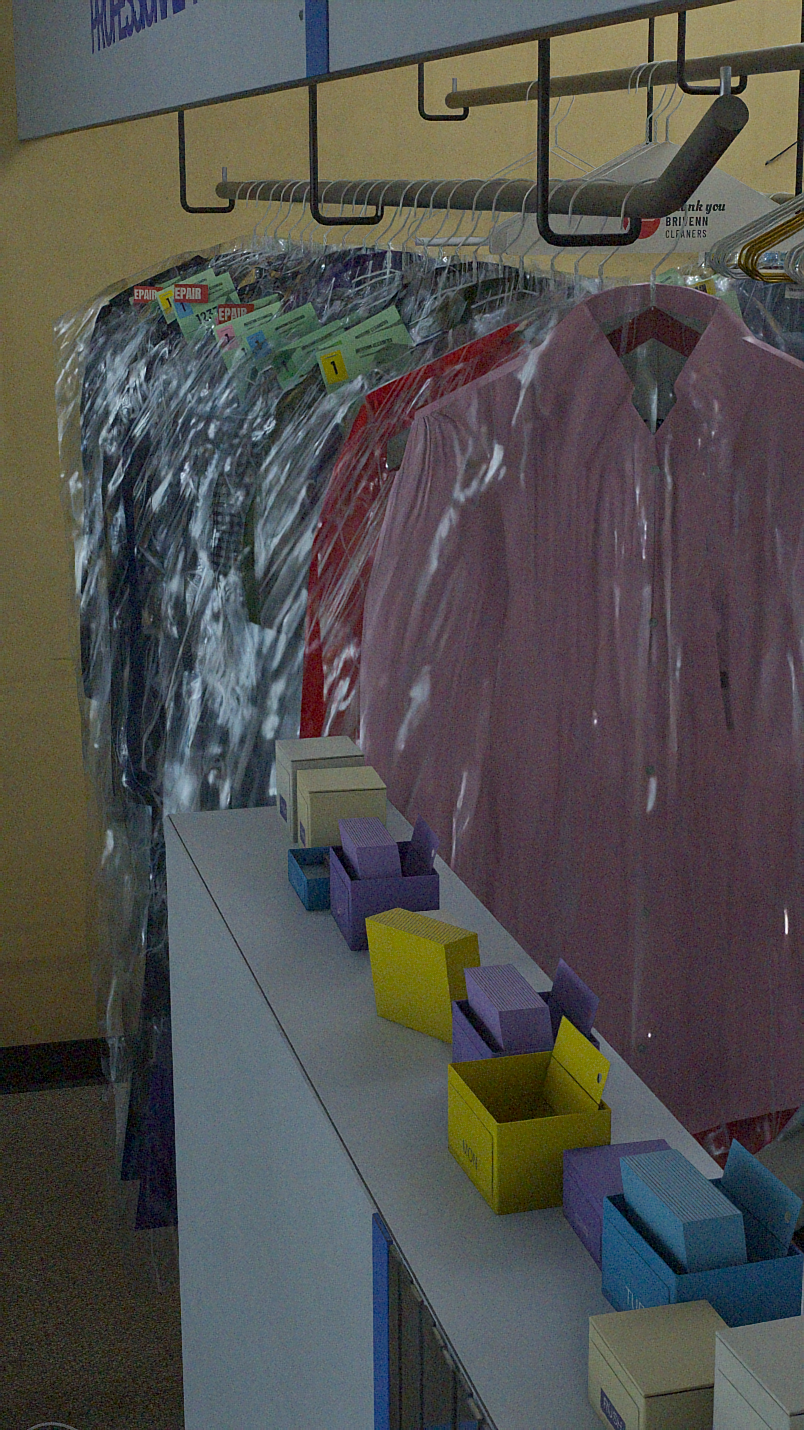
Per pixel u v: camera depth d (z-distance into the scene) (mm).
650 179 1611
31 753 4334
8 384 4158
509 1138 910
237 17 1848
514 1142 911
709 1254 789
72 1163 4160
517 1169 914
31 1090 4487
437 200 2150
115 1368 3441
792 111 4421
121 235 4146
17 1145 4239
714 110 1468
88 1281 3714
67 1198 4017
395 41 1345
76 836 4396
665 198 1571
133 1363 3455
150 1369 3437
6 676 4286
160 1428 3274
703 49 4345
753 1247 822
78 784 4372
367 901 1227
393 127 4227
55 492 4227
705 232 2688
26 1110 4399
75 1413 3315
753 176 4432
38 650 4290
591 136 4329
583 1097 940
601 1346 759
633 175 2643
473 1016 1037
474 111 4259
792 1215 801
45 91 3497
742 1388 689
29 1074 4484
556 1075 970
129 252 4157
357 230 4256
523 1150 913
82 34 2953
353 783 1383
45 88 3494
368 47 1412
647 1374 732
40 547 4244
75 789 4373
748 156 4419
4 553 4230
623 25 4294
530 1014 987
